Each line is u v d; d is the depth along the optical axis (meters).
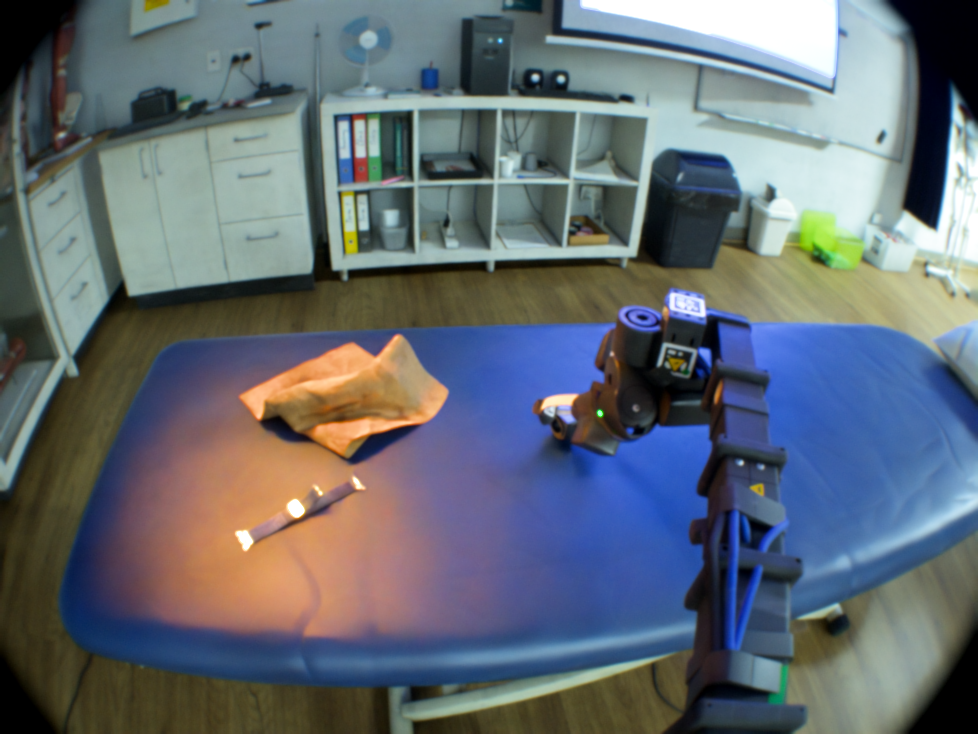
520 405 0.847
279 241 2.243
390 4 2.101
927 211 2.929
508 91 2.125
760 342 1.026
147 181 1.923
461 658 0.538
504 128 2.602
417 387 0.834
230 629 0.525
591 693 1.093
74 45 1.694
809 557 0.615
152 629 0.506
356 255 2.500
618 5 1.880
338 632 0.539
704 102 2.622
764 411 0.357
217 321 2.267
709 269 2.858
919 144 2.802
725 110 2.663
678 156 2.486
